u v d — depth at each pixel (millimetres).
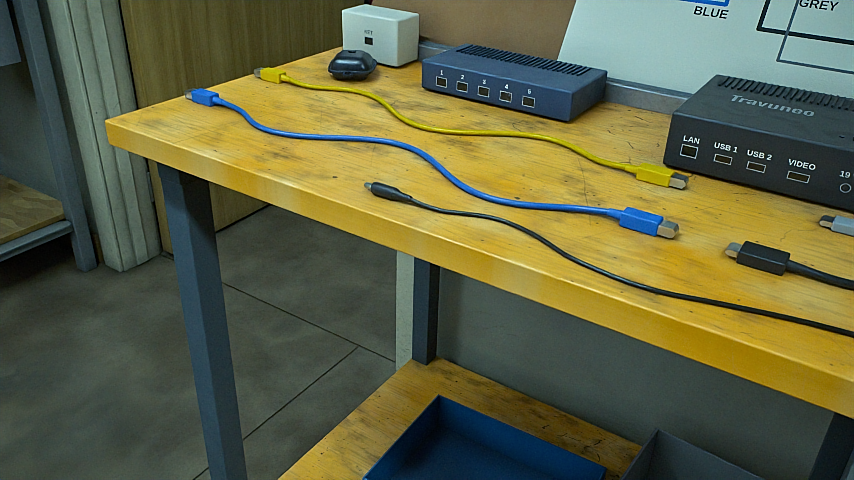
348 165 659
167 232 2115
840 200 600
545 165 672
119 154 1938
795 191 617
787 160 610
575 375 1305
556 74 801
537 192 621
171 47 1933
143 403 1610
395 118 770
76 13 1736
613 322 491
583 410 1327
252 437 1529
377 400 1319
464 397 1333
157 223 2292
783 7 767
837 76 737
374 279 2081
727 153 636
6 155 2210
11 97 2051
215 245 833
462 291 1378
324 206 607
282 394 1648
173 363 1732
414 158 678
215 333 877
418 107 803
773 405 1111
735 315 468
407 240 569
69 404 1600
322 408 1612
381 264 2153
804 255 539
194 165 686
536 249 535
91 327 1846
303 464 1182
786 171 614
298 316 1913
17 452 1475
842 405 424
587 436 1255
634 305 477
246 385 1671
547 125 765
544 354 1326
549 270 510
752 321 462
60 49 1793
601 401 1295
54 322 1860
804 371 429
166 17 1893
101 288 2001
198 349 884
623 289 491
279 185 628
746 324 459
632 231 564
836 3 743
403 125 753
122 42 1860
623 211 566
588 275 505
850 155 582
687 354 469
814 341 446
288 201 630
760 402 1121
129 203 2011
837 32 740
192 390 1651
